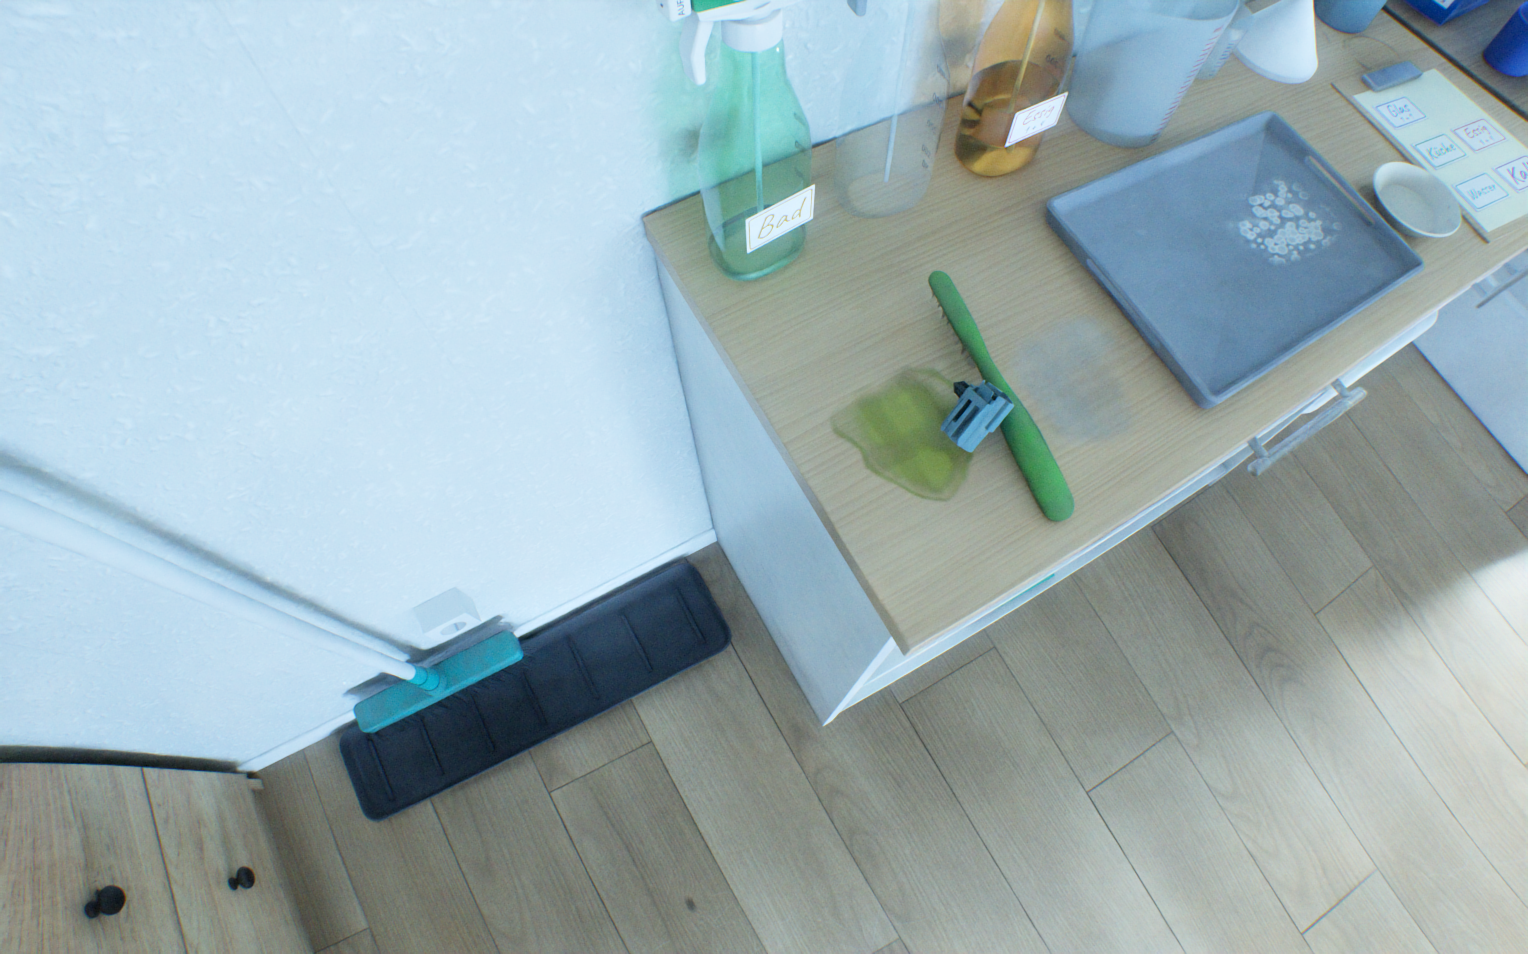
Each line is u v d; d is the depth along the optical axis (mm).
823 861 1199
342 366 590
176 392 510
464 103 455
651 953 1140
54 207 357
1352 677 1294
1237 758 1245
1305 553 1392
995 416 514
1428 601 1347
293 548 760
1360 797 1207
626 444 953
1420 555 1385
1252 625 1339
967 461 539
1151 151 660
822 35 553
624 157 566
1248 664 1311
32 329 404
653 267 695
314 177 439
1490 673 1286
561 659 1327
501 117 479
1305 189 640
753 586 1215
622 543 1219
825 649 844
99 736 859
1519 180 656
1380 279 600
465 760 1256
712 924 1159
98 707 801
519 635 1319
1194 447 543
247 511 669
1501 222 634
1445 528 1407
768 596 1095
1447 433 1494
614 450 950
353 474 715
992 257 608
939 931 1151
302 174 432
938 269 603
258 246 455
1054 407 556
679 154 591
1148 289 591
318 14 357
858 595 572
